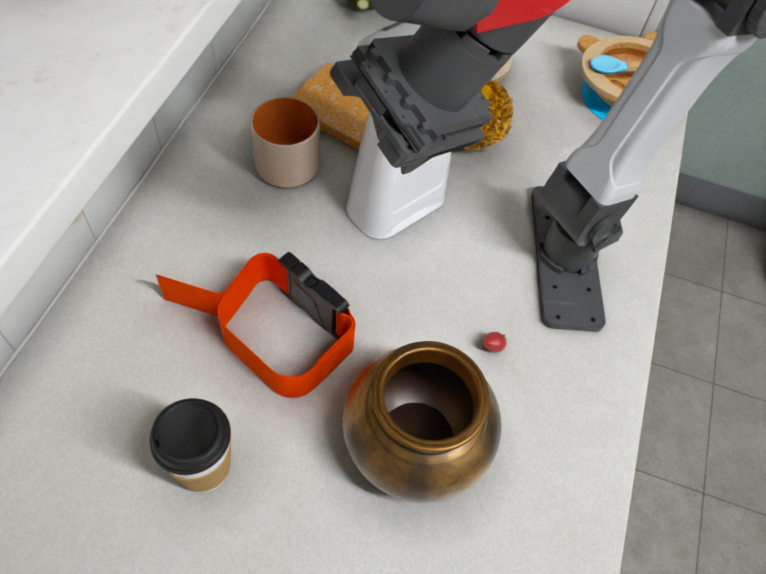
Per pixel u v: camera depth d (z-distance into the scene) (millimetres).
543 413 740
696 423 1762
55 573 616
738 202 2070
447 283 816
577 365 774
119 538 637
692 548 1595
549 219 867
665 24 596
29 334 732
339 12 1059
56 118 318
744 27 557
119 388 712
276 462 687
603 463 717
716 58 584
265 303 780
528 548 665
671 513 1634
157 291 776
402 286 808
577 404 749
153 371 725
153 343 742
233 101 940
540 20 416
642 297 831
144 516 649
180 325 756
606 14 1081
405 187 788
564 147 951
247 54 991
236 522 653
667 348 1872
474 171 913
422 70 450
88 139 313
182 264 797
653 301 829
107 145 320
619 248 867
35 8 355
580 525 681
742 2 538
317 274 806
